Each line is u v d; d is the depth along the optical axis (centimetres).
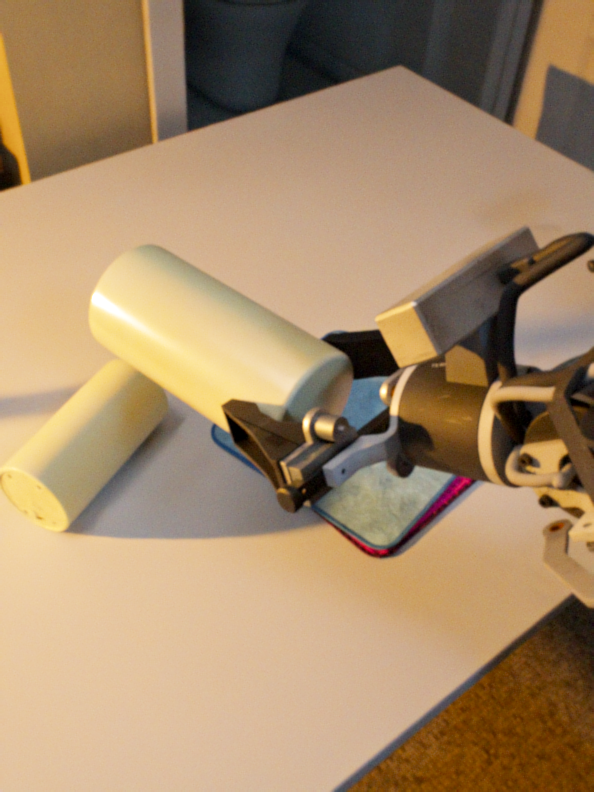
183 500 76.4
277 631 67.7
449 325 33.6
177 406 84.5
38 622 67.2
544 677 152.8
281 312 95.6
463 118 130.6
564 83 166.1
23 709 62.2
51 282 97.2
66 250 101.6
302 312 95.8
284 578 71.2
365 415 84.4
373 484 78.3
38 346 89.5
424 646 67.5
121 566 71.2
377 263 103.1
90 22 109.7
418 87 137.2
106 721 61.9
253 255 102.9
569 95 166.5
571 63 163.0
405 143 124.1
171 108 123.9
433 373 38.9
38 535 72.9
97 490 72.9
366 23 292.3
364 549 73.4
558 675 153.2
